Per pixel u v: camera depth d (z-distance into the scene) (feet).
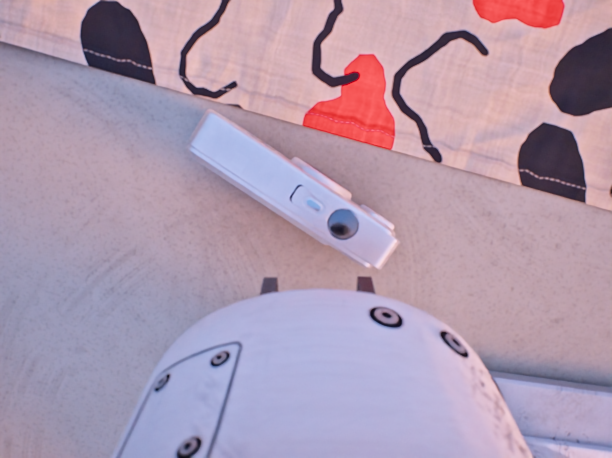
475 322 0.756
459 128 0.706
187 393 0.215
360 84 0.700
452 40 0.687
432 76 0.695
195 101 0.715
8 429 0.810
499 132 0.705
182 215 0.743
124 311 0.770
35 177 0.740
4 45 0.710
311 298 0.269
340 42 0.692
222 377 0.215
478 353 0.764
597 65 0.686
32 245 0.757
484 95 0.698
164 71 0.705
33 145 0.732
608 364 0.761
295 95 0.705
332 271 0.750
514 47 0.686
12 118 0.726
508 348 0.762
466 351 0.260
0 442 0.814
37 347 0.785
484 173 0.715
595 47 0.683
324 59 0.696
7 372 0.793
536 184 0.716
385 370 0.212
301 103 0.707
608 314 0.748
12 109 0.724
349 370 0.209
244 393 0.201
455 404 0.205
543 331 0.756
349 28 0.688
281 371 0.209
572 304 0.747
